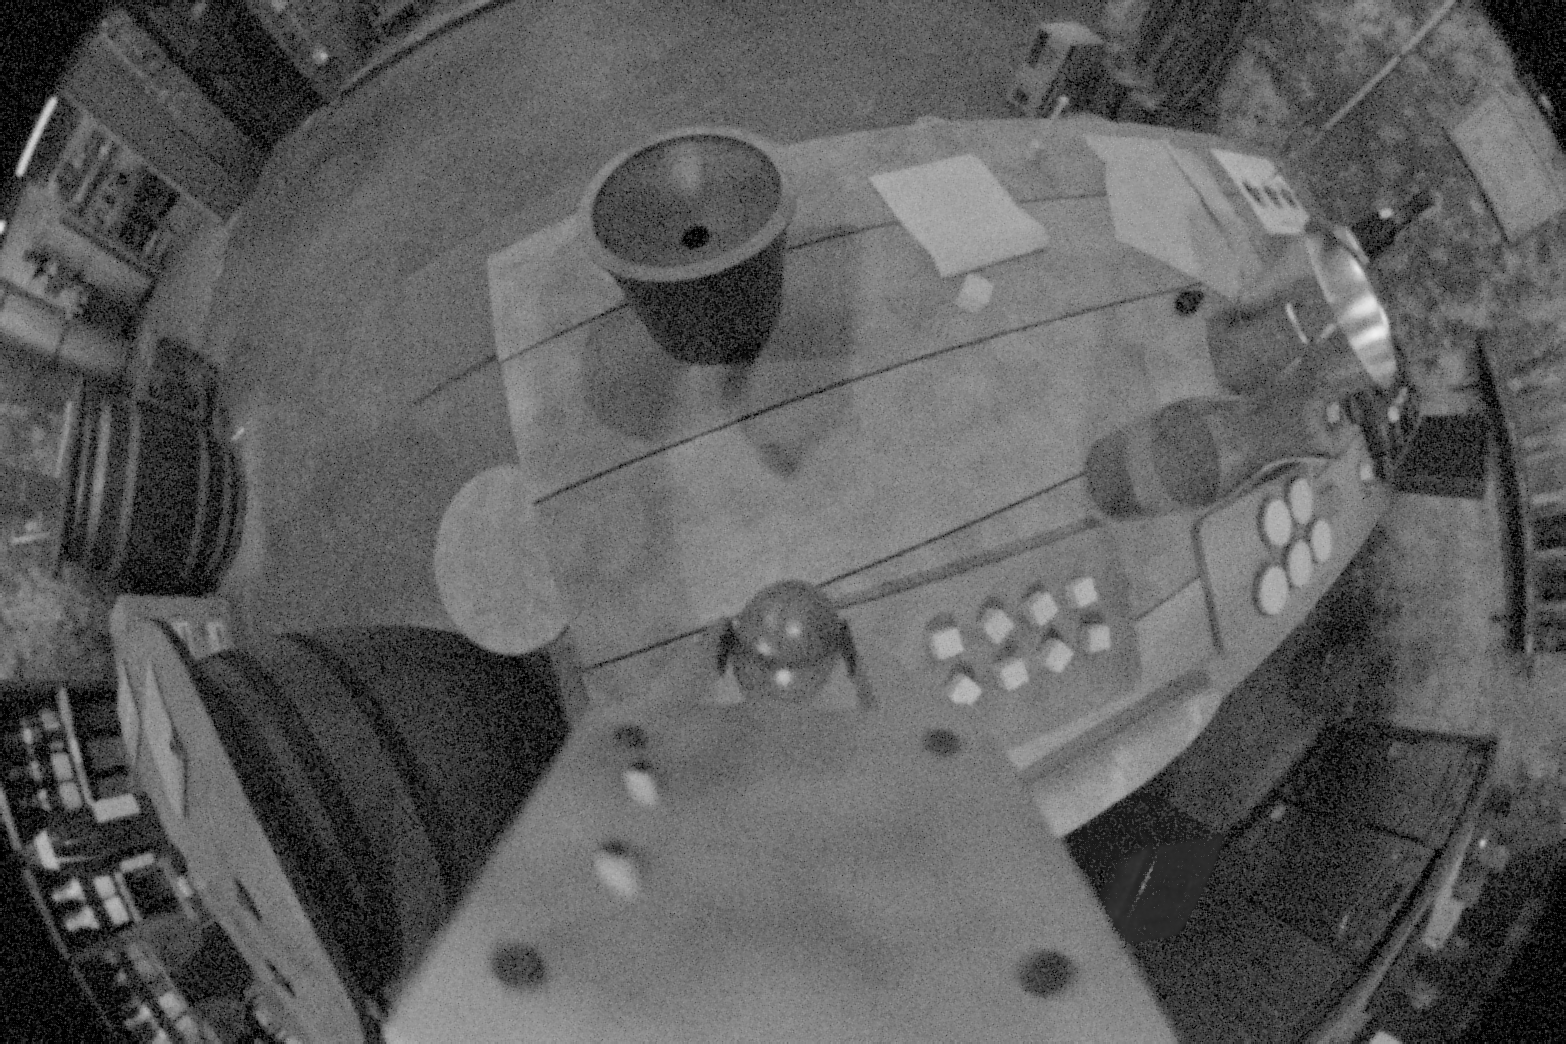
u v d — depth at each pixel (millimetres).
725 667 173
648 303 316
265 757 301
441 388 1215
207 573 981
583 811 58
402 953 338
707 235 415
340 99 1529
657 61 1432
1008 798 62
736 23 1483
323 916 218
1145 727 358
